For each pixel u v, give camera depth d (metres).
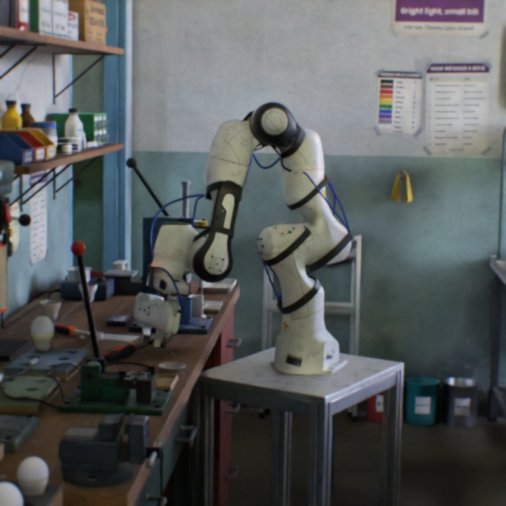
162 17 5.372
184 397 2.677
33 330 2.866
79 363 2.869
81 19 3.508
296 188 3.044
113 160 5.322
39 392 2.504
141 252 5.518
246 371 3.100
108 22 5.246
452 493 4.431
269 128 2.977
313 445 2.883
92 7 3.586
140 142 5.453
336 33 5.317
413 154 5.357
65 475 2.032
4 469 2.090
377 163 5.375
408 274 5.428
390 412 3.229
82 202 5.511
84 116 3.852
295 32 5.331
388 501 3.252
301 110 5.373
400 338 5.468
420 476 4.620
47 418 2.413
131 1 5.359
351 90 5.343
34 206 3.748
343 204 5.412
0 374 2.446
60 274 4.130
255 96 5.383
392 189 5.385
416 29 5.285
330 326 5.488
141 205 5.490
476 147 5.329
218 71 5.382
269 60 5.357
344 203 5.411
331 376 3.061
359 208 5.408
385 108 5.340
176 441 2.729
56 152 3.376
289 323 3.086
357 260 5.362
